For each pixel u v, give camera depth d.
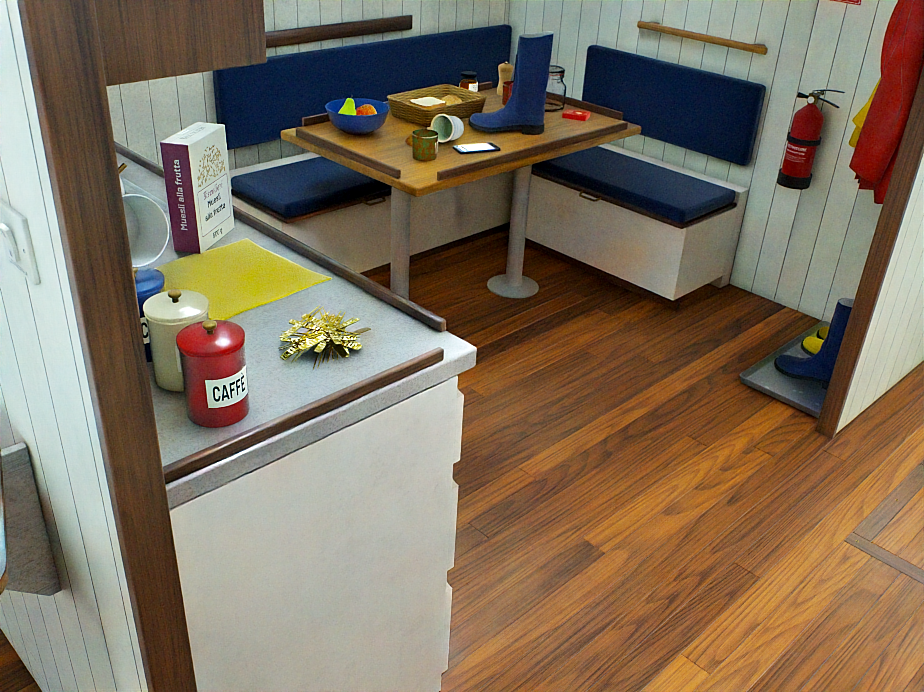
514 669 2.070
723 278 3.889
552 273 3.949
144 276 1.387
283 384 1.381
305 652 1.509
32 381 1.164
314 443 1.321
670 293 3.635
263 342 1.488
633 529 2.512
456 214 3.994
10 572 1.360
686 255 3.566
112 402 0.983
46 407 1.156
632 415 3.008
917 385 3.270
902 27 2.532
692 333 3.531
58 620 1.556
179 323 1.289
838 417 2.898
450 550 1.711
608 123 3.383
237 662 1.394
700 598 2.293
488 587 2.292
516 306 3.656
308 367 1.427
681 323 3.599
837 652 2.158
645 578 2.347
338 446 1.361
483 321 3.531
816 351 3.389
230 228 1.875
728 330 3.567
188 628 1.287
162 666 1.202
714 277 3.822
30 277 0.998
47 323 1.034
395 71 3.922
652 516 2.564
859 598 2.319
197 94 3.379
